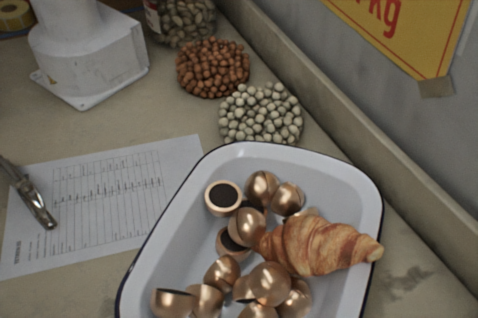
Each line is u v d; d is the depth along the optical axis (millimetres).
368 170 608
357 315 424
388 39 522
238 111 638
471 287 506
